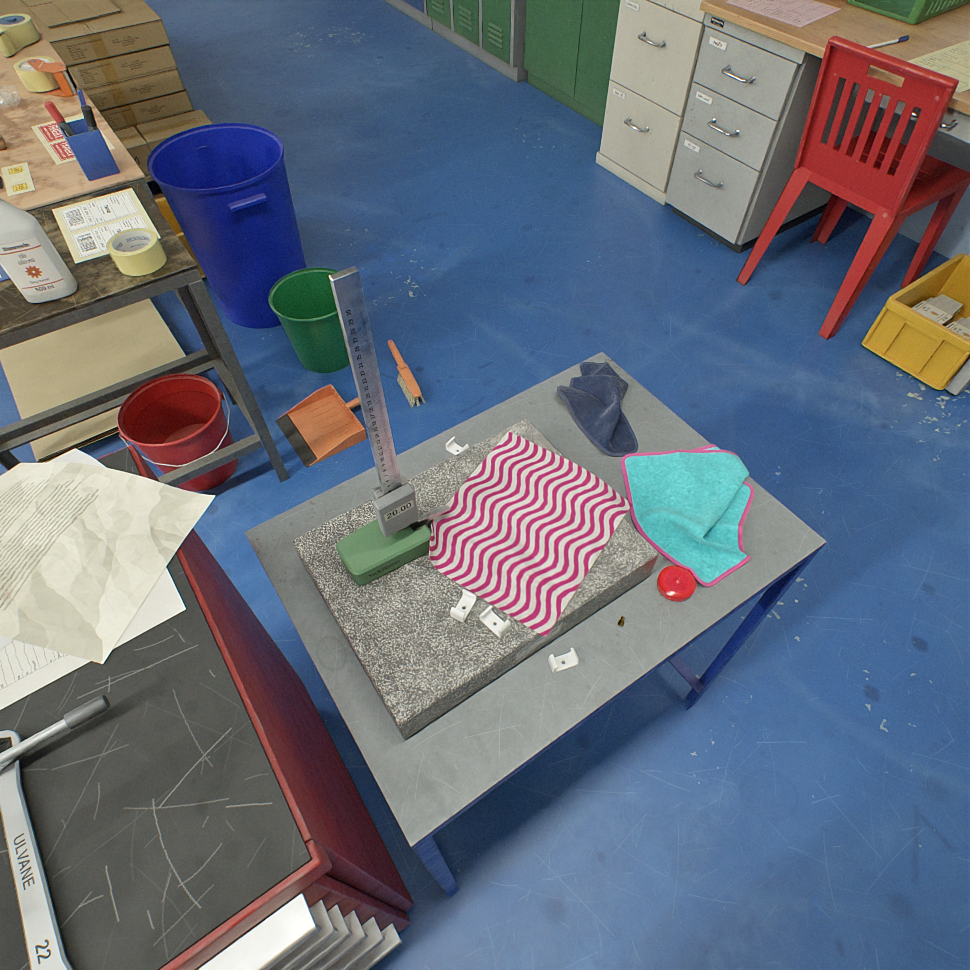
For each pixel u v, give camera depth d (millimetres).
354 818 975
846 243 2622
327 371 2223
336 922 674
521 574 826
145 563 689
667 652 831
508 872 1337
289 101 3474
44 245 1209
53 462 791
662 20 2415
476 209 2830
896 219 1975
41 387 2167
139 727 590
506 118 3325
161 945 494
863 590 1704
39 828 543
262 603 1710
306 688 1572
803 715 1515
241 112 3405
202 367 1966
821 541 926
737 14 2094
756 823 1384
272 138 2115
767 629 1643
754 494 977
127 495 742
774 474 1936
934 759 1456
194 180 2210
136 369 2213
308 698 1392
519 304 2437
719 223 2537
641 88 2631
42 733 557
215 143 2182
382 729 779
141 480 759
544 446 955
